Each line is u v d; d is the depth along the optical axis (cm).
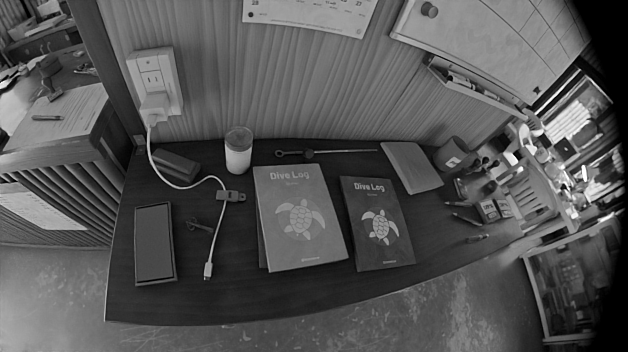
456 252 36.5
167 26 24.8
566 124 153.3
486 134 49.6
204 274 32.4
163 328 94.0
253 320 29.7
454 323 95.4
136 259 32.2
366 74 34.3
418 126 47.4
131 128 41.6
